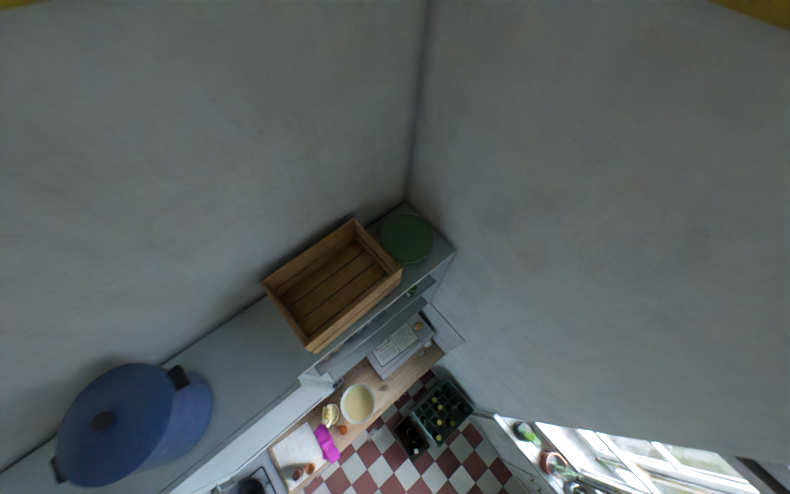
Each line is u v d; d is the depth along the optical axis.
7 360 0.571
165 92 0.431
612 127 0.479
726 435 0.636
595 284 0.689
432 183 1.002
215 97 0.480
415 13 0.615
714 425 0.646
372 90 0.689
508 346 1.245
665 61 0.387
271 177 0.677
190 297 0.790
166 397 0.692
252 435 0.985
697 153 0.414
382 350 1.858
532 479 2.013
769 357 0.486
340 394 1.986
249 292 0.962
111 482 0.617
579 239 0.653
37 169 0.399
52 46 0.332
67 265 0.517
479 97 0.652
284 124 0.600
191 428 0.761
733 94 0.357
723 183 0.410
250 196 0.676
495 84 0.603
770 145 0.356
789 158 0.350
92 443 0.635
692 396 0.649
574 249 0.680
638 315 0.642
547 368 1.088
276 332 0.969
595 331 0.777
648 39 0.388
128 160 0.463
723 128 0.380
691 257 0.494
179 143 0.494
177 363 0.918
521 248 0.825
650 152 0.457
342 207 0.964
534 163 0.635
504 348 1.288
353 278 1.057
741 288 0.463
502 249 0.898
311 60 0.541
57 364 0.658
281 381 0.899
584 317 0.780
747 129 0.364
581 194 0.589
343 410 1.852
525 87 0.557
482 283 1.117
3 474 0.780
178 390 0.725
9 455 0.768
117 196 0.490
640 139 0.458
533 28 0.490
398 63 0.682
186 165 0.528
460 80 0.667
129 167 0.470
